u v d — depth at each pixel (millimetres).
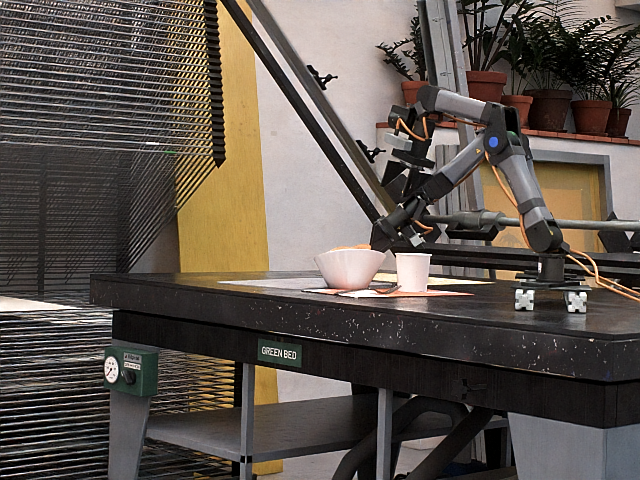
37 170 4506
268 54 4058
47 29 4342
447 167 3432
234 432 3603
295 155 5660
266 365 3203
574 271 4043
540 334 2488
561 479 2510
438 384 2760
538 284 2958
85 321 4256
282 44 3925
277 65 4084
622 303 3182
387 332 2807
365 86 5928
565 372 2442
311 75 4017
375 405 4167
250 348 3251
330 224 5816
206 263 5068
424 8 4214
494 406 2640
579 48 6373
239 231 5198
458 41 4259
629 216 6772
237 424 3734
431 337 2707
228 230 5161
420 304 2951
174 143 4505
